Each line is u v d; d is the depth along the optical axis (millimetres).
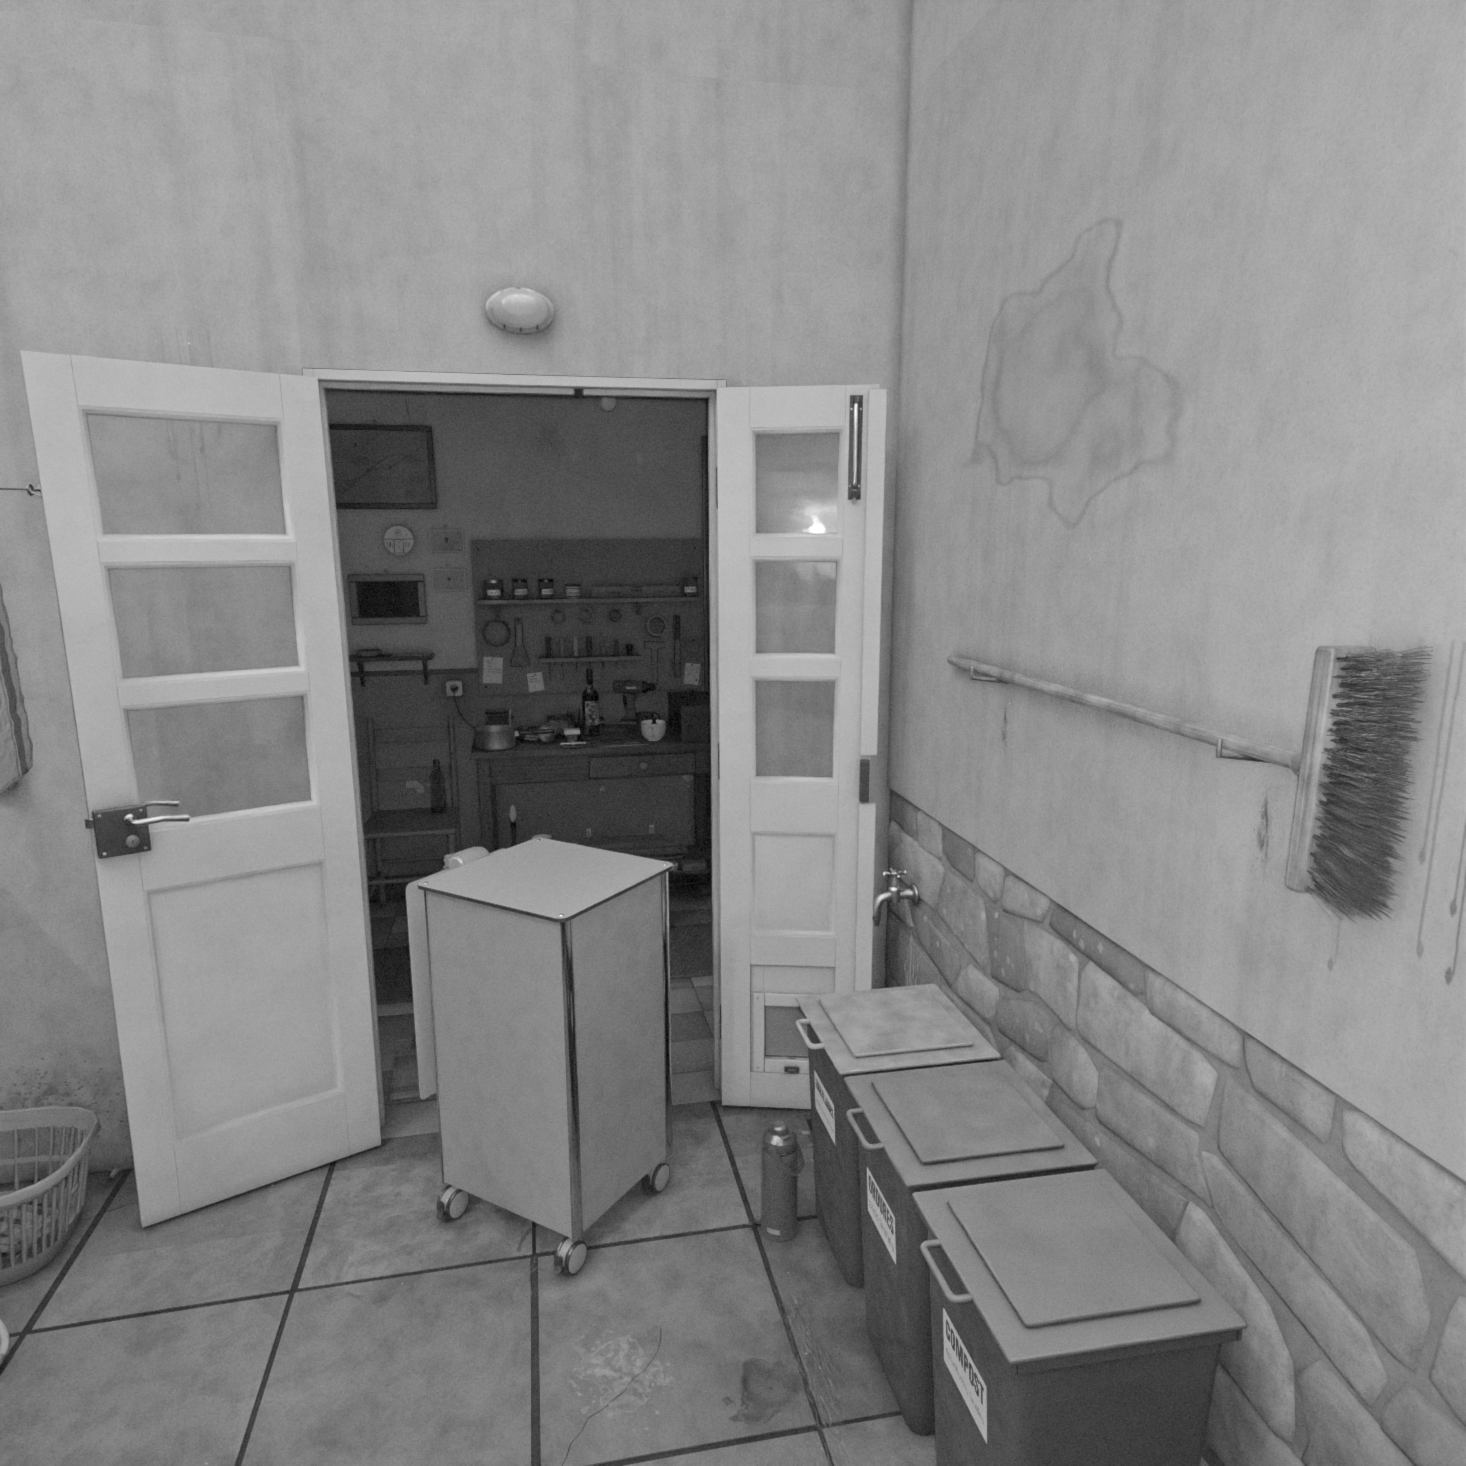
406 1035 3485
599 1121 2374
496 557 4551
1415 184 1179
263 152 2372
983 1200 1717
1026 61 2024
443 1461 1899
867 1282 2143
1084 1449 1491
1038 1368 1426
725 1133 2907
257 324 2437
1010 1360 1411
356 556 4454
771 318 2657
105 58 2283
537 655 4671
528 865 2512
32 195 2307
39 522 2434
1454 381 1137
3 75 2256
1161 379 1638
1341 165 1279
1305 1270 1430
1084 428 1863
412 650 4578
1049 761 2038
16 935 2609
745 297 2635
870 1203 2062
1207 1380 1504
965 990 2500
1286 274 1371
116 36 2279
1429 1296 1241
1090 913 1914
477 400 4422
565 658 4637
